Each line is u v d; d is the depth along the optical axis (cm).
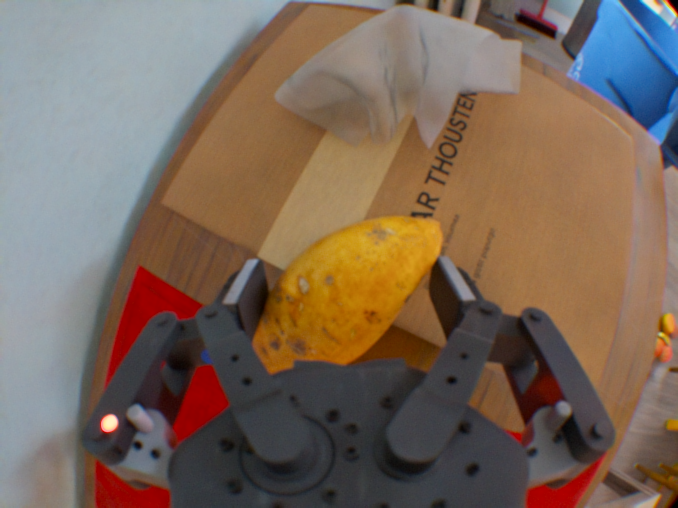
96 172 16.0
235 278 12.4
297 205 17.3
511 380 8.4
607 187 14.6
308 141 18.1
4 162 8.4
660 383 67.7
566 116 16.0
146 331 8.4
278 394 5.7
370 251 10.9
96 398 17.2
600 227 14.3
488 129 16.7
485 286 15.0
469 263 15.3
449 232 15.8
